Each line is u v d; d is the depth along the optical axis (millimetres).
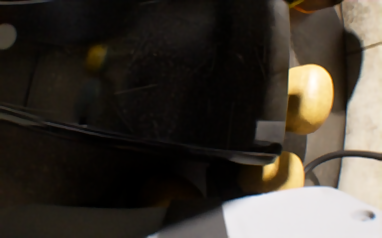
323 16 200
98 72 78
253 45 94
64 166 125
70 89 75
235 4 97
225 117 85
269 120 89
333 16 205
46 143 126
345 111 182
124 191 96
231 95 87
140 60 82
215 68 88
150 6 88
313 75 128
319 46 189
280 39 99
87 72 77
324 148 168
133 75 81
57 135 77
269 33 98
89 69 78
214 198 52
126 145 80
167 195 97
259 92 90
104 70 79
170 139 79
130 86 80
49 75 74
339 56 194
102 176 129
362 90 167
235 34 93
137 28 85
